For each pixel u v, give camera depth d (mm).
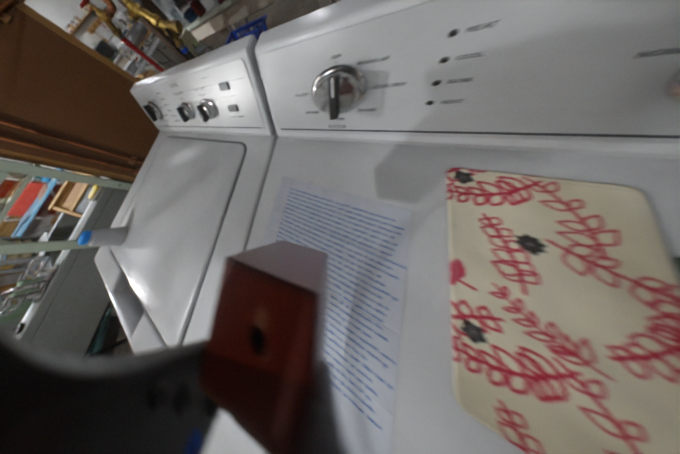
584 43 133
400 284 202
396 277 206
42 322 831
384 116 241
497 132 191
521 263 166
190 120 540
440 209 210
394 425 167
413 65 192
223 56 323
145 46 2983
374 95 231
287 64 266
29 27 725
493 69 164
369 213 246
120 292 482
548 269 157
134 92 631
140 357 56
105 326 1434
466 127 202
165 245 433
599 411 125
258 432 51
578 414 128
